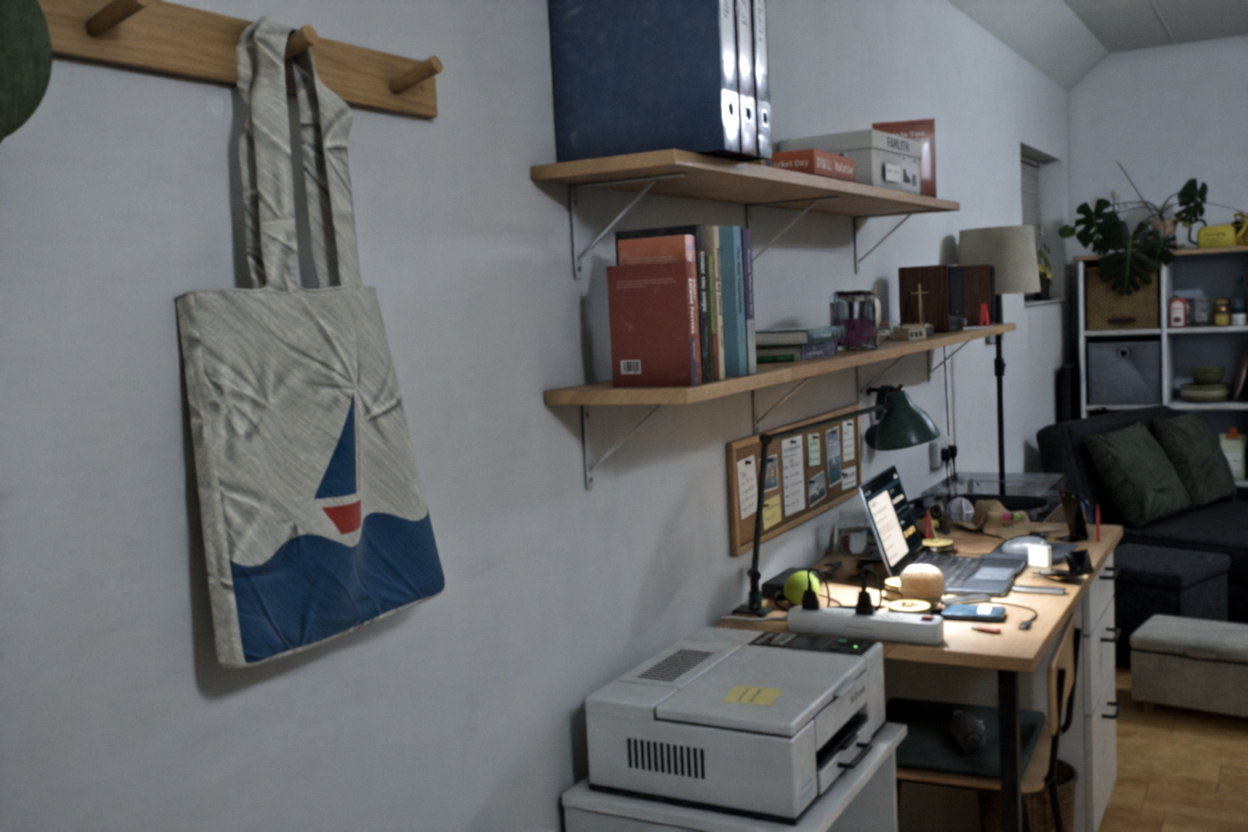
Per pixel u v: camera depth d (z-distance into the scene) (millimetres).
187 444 1269
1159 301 5687
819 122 2945
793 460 2752
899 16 3537
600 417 2019
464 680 1689
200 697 1283
